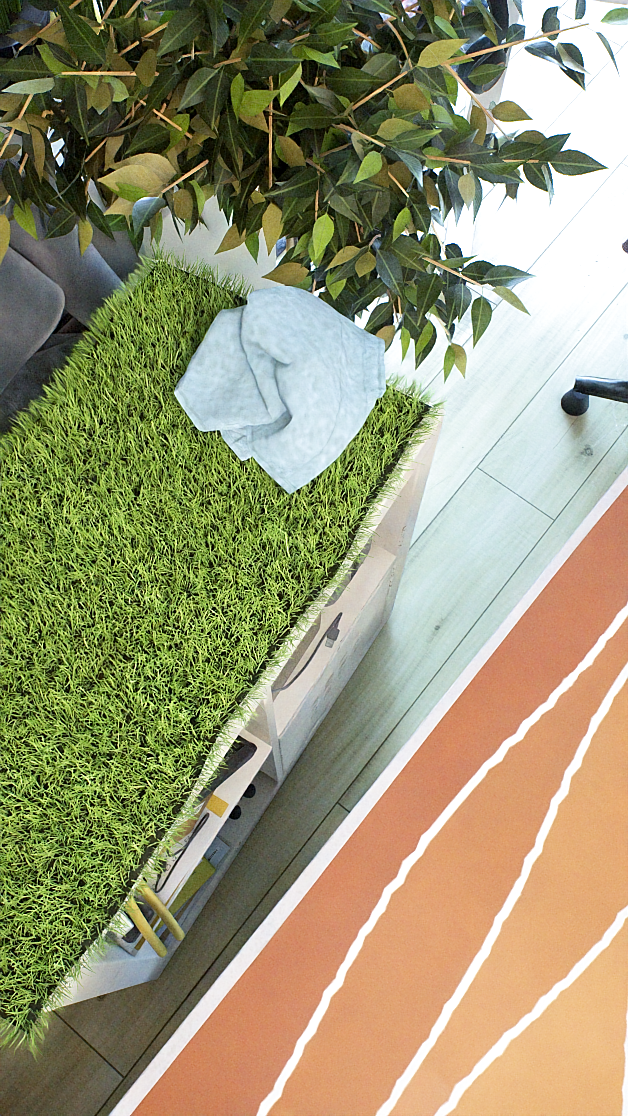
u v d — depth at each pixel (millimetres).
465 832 996
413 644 1895
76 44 1022
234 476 1139
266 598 1095
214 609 1091
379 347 1195
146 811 1002
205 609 1078
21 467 1129
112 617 1081
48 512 1118
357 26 1194
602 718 1038
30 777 1016
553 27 1203
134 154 1126
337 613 1494
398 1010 938
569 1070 921
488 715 1038
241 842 1713
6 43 1479
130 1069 1636
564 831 997
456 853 989
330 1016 936
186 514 1130
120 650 1068
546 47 1173
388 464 1153
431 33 1278
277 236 1169
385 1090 914
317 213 1213
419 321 1269
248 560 1106
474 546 1967
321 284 1462
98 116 1106
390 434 1168
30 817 1001
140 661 1055
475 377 2104
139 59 1094
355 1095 912
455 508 1996
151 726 1037
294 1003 940
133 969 1352
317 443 1101
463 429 2060
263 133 1150
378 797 1009
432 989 945
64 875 991
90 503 1123
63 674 1039
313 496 1138
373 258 1250
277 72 1009
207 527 1117
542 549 1966
